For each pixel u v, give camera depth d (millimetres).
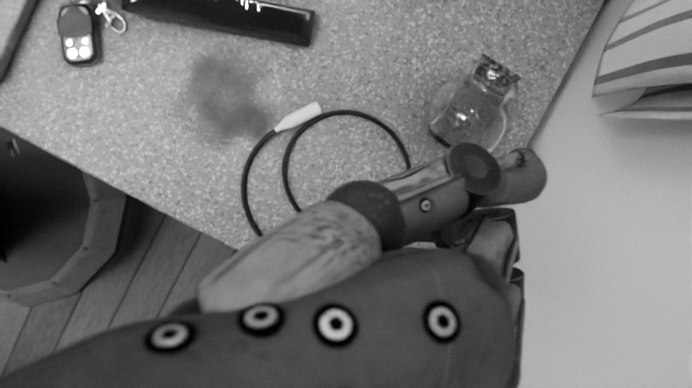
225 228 465
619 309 316
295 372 73
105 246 1108
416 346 83
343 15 458
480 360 90
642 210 340
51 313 1307
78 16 405
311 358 75
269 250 91
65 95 425
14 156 1009
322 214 101
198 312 86
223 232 466
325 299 83
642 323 293
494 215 141
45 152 1020
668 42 285
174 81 440
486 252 112
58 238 1048
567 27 498
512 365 100
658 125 366
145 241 1328
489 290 96
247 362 72
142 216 1318
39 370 68
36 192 1027
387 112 478
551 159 491
